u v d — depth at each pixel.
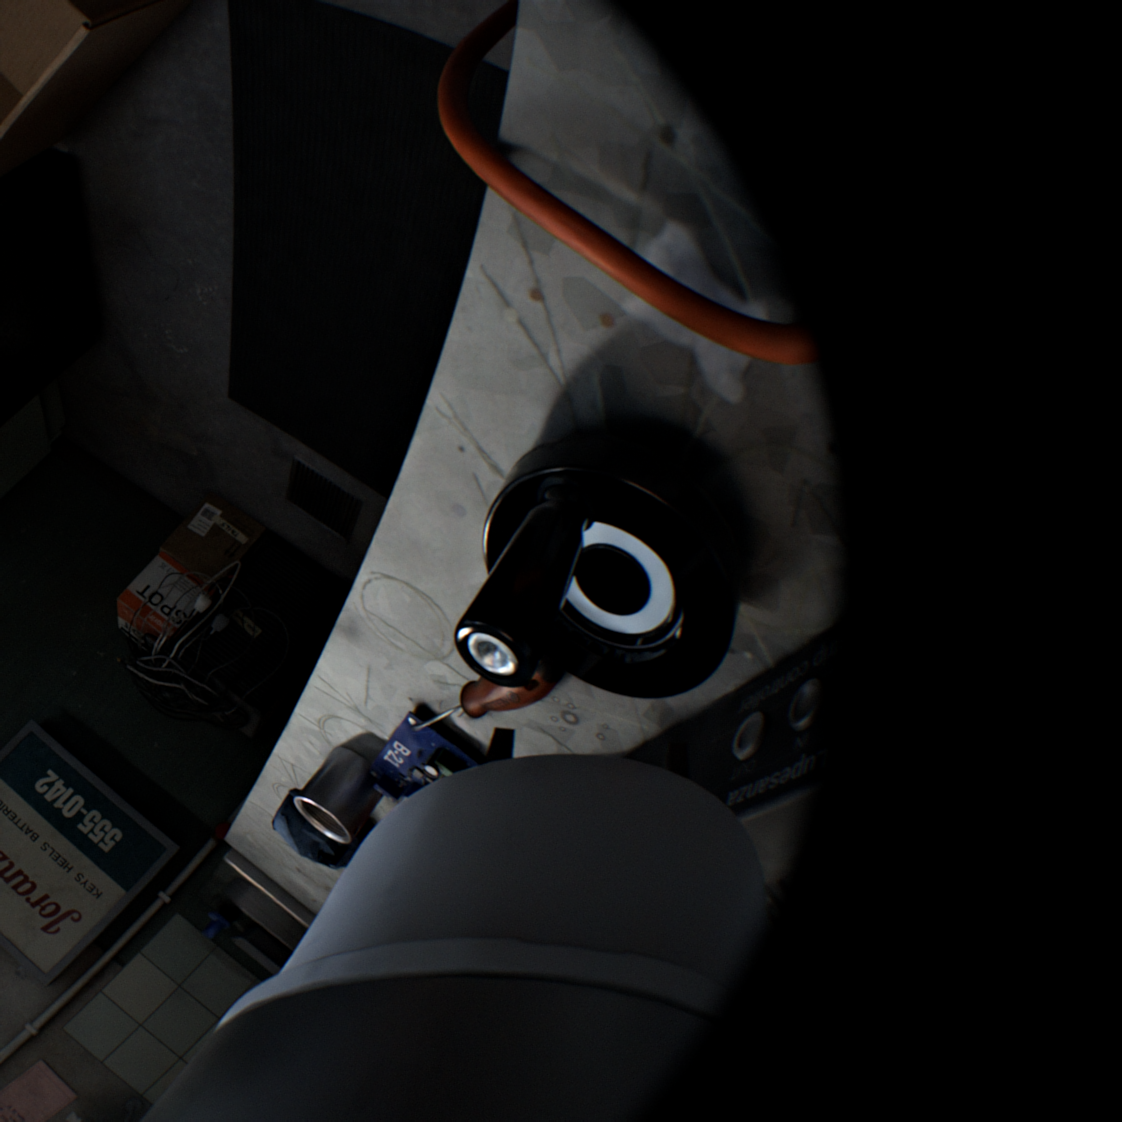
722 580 0.134
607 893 0.055
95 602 2.309
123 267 1.656
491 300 0.180
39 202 1.454
